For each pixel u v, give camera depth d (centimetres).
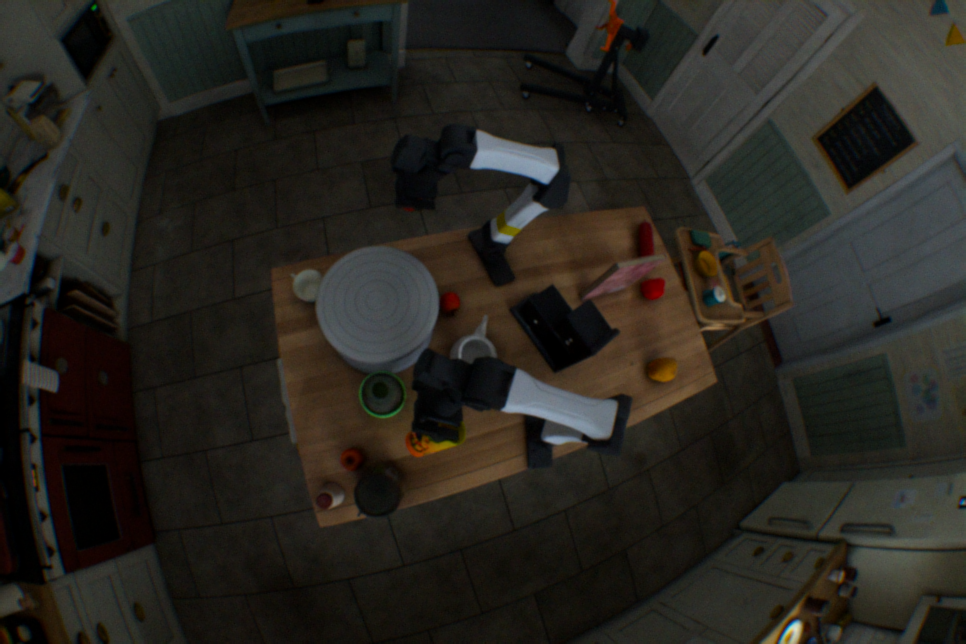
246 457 156.7
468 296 105.3
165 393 156.3
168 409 154.2
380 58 231.1
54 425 81.5
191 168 200.2
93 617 62.4
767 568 126.9
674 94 260.6
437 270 106.2
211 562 134.2
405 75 257.9
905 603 55.0
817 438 193.3
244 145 212.5
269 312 181.9
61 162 95.1
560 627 153.3
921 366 109.1
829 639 76.9
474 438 93.1
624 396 53.8
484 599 154.1
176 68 176.2
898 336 124.7
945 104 58.0
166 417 152.6
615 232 123.2
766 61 164.6
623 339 110.0
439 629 145.1
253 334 176.6
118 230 152.5
